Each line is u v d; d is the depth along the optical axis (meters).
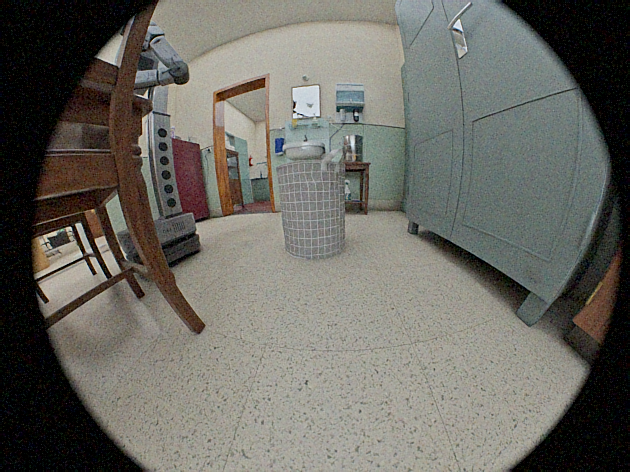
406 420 0.110
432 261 0.561
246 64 1.105
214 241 0.900
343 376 0.197
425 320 0.291
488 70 0.146
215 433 0.080
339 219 0.644
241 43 0.924
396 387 0.165
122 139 0.090
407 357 0.214
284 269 0.560
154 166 0.447
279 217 1.601
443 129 0.447
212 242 0.881
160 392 0.098
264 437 0.095
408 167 1.539
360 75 1.209
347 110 1.379
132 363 0.112
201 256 0.664
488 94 0.190
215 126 1.473
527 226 0.188
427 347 0.224
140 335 0.180
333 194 0.578
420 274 0.481
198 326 0.251
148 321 0.227
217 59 0.998
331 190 0.566
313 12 0.679
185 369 0.159
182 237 0.608
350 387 0.177
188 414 0.089
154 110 0.330
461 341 0.211
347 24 0.836
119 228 0.838
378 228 1.070
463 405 0.100
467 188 0.395
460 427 0.072
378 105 1.371
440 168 0.532
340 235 0.675
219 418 0.103
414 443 0.076
